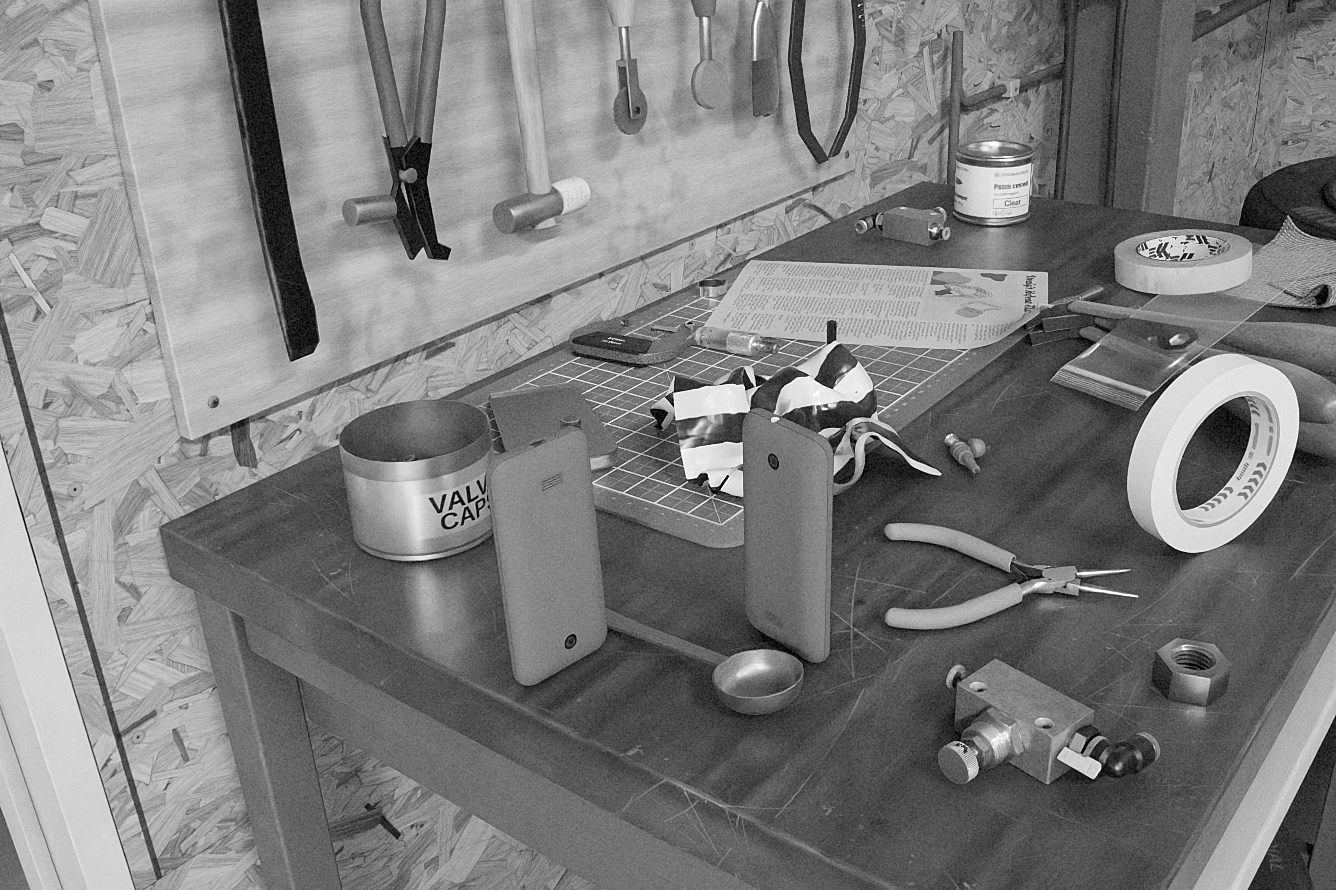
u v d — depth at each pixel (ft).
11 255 2.305
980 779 1.844
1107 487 2.626
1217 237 3.771
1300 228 4.656
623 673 2.122
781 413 2.704
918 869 1.690
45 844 2.818
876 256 4.094
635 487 2.703
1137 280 3.669
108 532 2.594
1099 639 2.143
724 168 3.859
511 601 2.015
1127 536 2.444
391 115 2.707
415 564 2.474
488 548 2.518
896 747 1.919
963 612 2.181
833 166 4.339
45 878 2.836
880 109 4.598
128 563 2.647
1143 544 2.415
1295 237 4.038
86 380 2.479
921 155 4.919
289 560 2.509
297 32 2.604
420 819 3.554
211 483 2.763
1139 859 1.683
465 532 2.494
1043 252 4.060
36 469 2.440
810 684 2.071
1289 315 3.469
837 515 2.574
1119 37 5.036
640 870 2.268
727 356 3.349
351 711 2.731
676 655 2.162
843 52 4.223
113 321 2.495
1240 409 2.825
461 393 3.231
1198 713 1.952
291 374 2.798
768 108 3.767
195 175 2.502
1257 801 1.976
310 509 2.700
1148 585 2.285
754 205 4.028
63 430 2.466
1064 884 1.651
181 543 2.618
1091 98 5.461
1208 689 1.951
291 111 2.639
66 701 2.605
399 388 3.124
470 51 2.977
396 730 2.420
